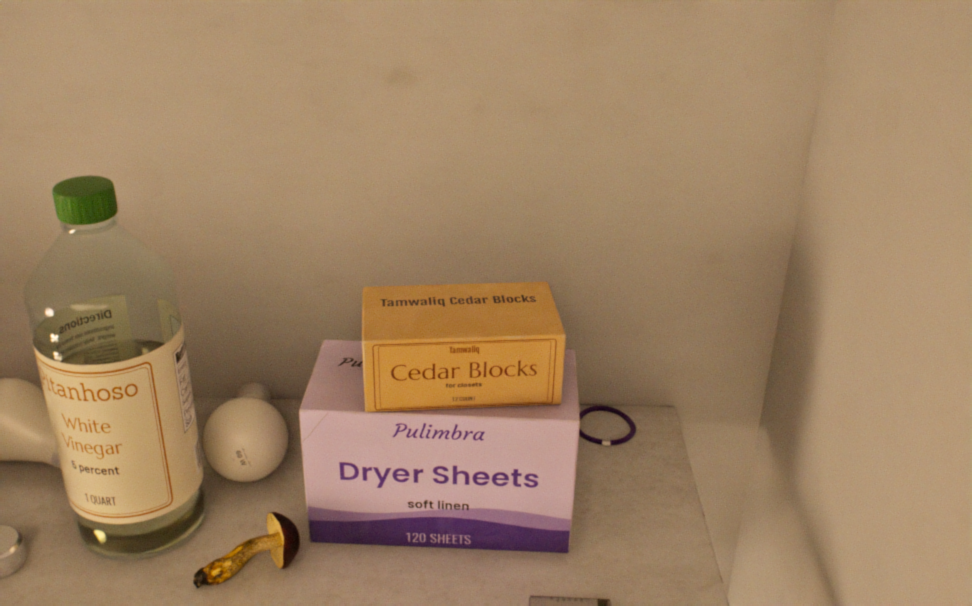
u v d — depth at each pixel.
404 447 0.630
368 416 0.620
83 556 0.655
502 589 0.638
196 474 0.660
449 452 0.631
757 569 0.826
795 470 0.733
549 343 0.608
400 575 0.647
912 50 0.548
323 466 0.639
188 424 0.639
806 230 0.720
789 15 0.672
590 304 0.777
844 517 0.634
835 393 0.655
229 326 0.786
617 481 0.734
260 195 0.734
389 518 0.658
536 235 0.749
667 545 0.677
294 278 0.766
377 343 0.596
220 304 0.777
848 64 0.643
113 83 0.694
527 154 0.719
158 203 0.737
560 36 0.679
